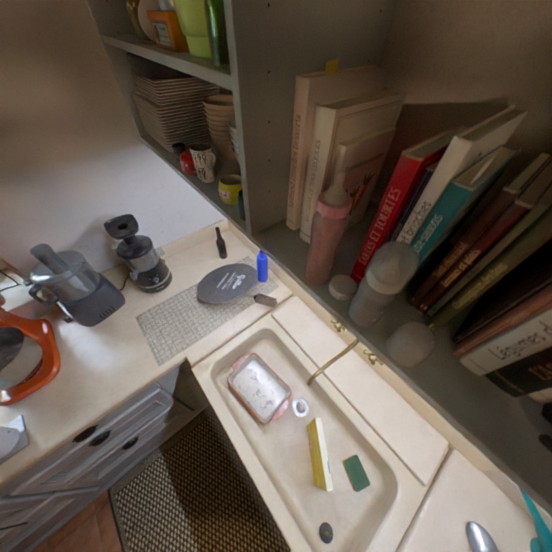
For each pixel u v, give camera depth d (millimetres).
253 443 922
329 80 354
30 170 818
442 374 333
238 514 1305
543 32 312
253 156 400
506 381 309
